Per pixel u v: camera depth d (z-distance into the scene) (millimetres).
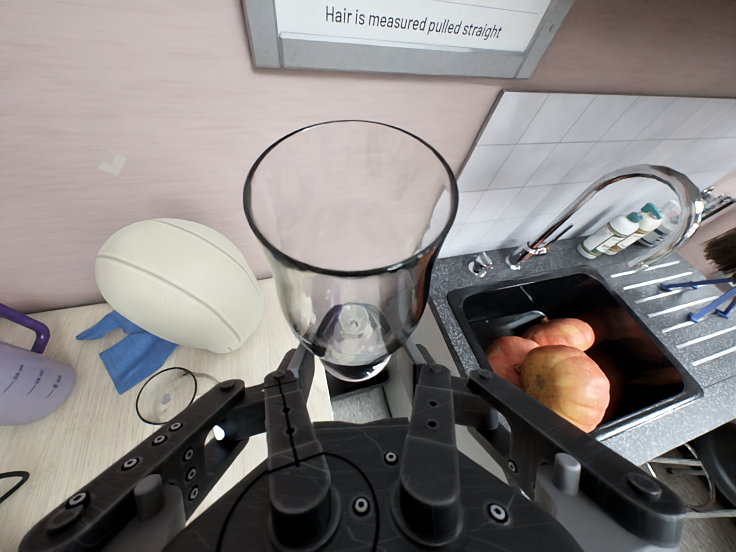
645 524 52
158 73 263
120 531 57
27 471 375
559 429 74
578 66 375
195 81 276
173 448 70
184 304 283
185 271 282
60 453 390
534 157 494
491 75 340
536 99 391
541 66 361
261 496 57
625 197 724
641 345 689
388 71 304
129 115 285
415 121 379
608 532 54
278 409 77
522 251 701
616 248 809
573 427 74
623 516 55
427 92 349
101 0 216
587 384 492
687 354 662
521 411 81
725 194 805
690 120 524
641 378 692
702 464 943
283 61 271
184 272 281
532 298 836
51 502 361
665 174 429
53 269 430
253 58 264
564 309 862
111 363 462
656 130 522
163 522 58
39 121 270
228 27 249
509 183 539
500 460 88
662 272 824
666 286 775
